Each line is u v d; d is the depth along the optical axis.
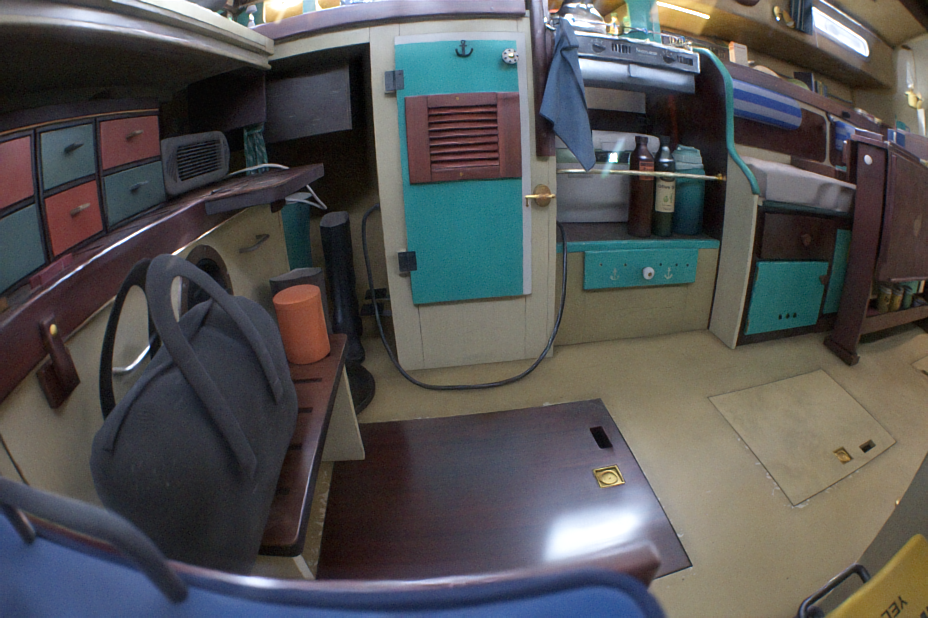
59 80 0.312
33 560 0.073
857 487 0.582
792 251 1.031
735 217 1.061
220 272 0.592
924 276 0.853
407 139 0.889
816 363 1.030
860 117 1.274
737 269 1.089
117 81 0.489
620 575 0.107
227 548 0.262
